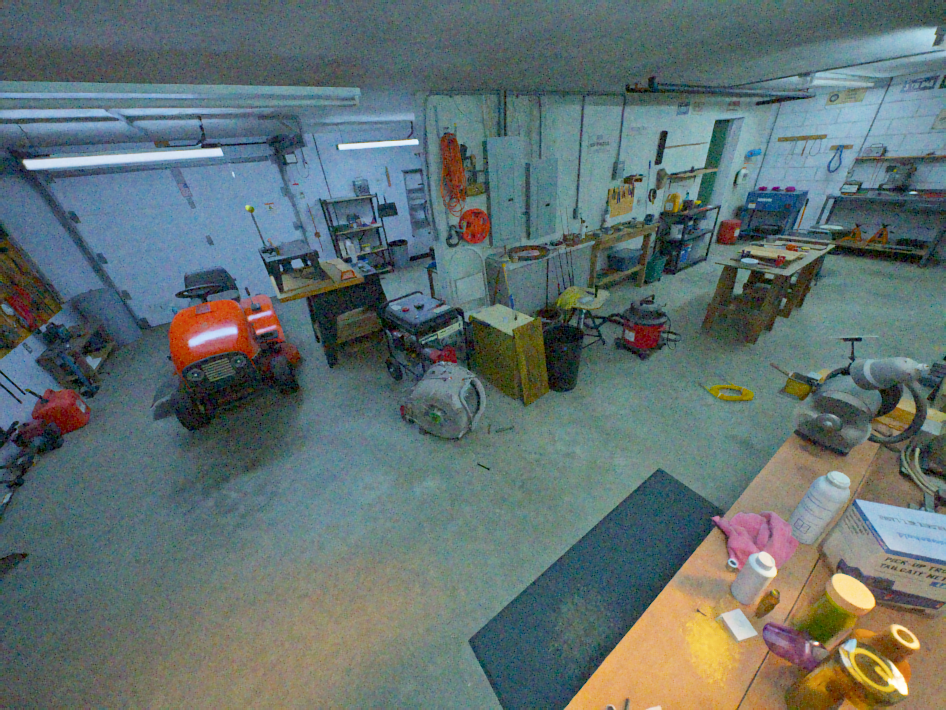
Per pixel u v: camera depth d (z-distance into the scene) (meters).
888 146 4.825
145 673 1.476
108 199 4.222
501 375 2.892
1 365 2.960
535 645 1.447
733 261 3.316
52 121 2.430
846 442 1.064
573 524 1.900
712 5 1.331
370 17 1.152
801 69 3.202
